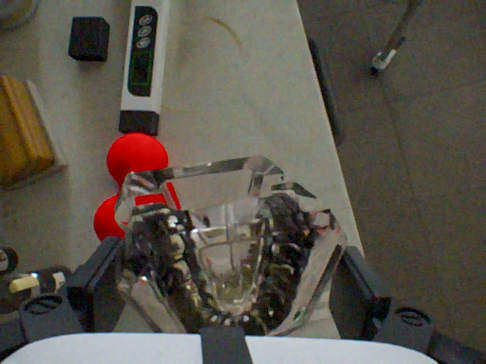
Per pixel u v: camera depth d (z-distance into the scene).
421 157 1.157
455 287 1.112
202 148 0.307
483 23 1.174
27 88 0.318
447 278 1.117
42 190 0.318
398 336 0.103
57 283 0.285
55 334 0.096
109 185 0.312
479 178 1.133
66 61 0.327
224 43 0.313
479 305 1.101
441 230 1.131
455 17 1.185
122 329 0.300
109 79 0.321
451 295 1.112
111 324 0.136
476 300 1.103
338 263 0.150
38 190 0.319
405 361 0.084
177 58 0.316
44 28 0.332
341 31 1.220
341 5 1.228
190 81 0.313
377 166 1.169
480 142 1.142
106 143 0.316
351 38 1.214
